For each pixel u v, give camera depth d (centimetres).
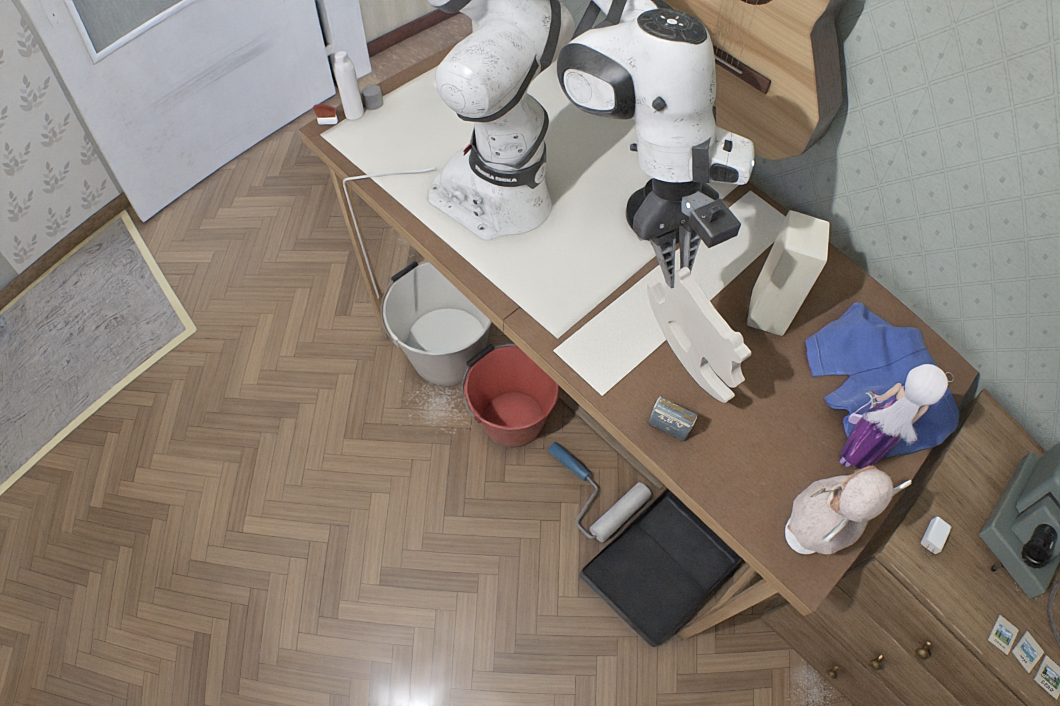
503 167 106.2
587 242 117.1
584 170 126.0
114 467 177.9
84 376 193.4
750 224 119.5
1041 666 80.1
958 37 75.2
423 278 186.1
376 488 177.3
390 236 220.3
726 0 91.8
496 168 106.8
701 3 95.9
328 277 212.1
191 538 168.3
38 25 144.3
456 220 119.6
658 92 64.4
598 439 184.6
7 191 183.1
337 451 182.5
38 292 211.4
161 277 213.0
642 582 161.0
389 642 156.5
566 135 131.0
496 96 87.4
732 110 106.2
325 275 212.6
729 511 93.0
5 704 138.3
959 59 77.4
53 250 213.7
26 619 151.2
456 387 192.6
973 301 101.4
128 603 157.3
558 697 149.9
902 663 104.3
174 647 152.2
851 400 97.8
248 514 172.6
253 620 157.8
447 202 120.7
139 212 221.0
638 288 112.1
